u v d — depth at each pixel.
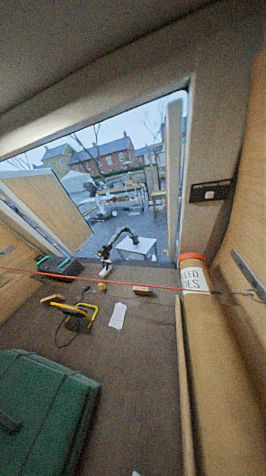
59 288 1.053
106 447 0.399
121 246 1.442
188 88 0.336
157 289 0.864
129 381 0.513
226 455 0.218
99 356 0.604
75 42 0.261
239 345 0.407
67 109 0.387
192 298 0.475
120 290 0.916
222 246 0.664
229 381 0.283
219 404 0.262
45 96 0.375
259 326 0.403
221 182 0.435
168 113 0.402
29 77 0.320
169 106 0.389
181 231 0.672
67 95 0.363
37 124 0.436
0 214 0.943
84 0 0.203
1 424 0.412
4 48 0.249
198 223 0.606
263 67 0.237
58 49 0.268
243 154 0.364
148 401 0.461
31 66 0.293
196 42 0.259
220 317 0.401
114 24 0.242
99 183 3.149
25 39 0.241
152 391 0.479
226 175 0.427
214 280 0.786
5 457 0.359
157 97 0.359
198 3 0.229
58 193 1.276
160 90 0.328
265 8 0.219
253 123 0.299
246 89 0.288
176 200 0.627
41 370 0.517
